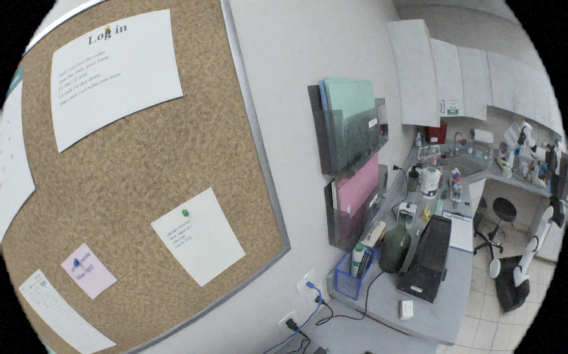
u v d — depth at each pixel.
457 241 0.581
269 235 0.355
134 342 0.163
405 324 0.396
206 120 0.229
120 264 0.167
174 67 0.176
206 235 0.260
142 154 0.179
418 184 1.116
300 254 0.466
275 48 0.286
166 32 0.149
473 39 0.607
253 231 0.325
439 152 1.419
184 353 0.255
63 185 0.101
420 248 0.514
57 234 0.091
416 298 0.458
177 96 0.190
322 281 0.613
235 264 0.309
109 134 0.142
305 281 0.511
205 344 0.296
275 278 0.416
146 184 0.189
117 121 0.146
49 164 0.080
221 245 0.281
